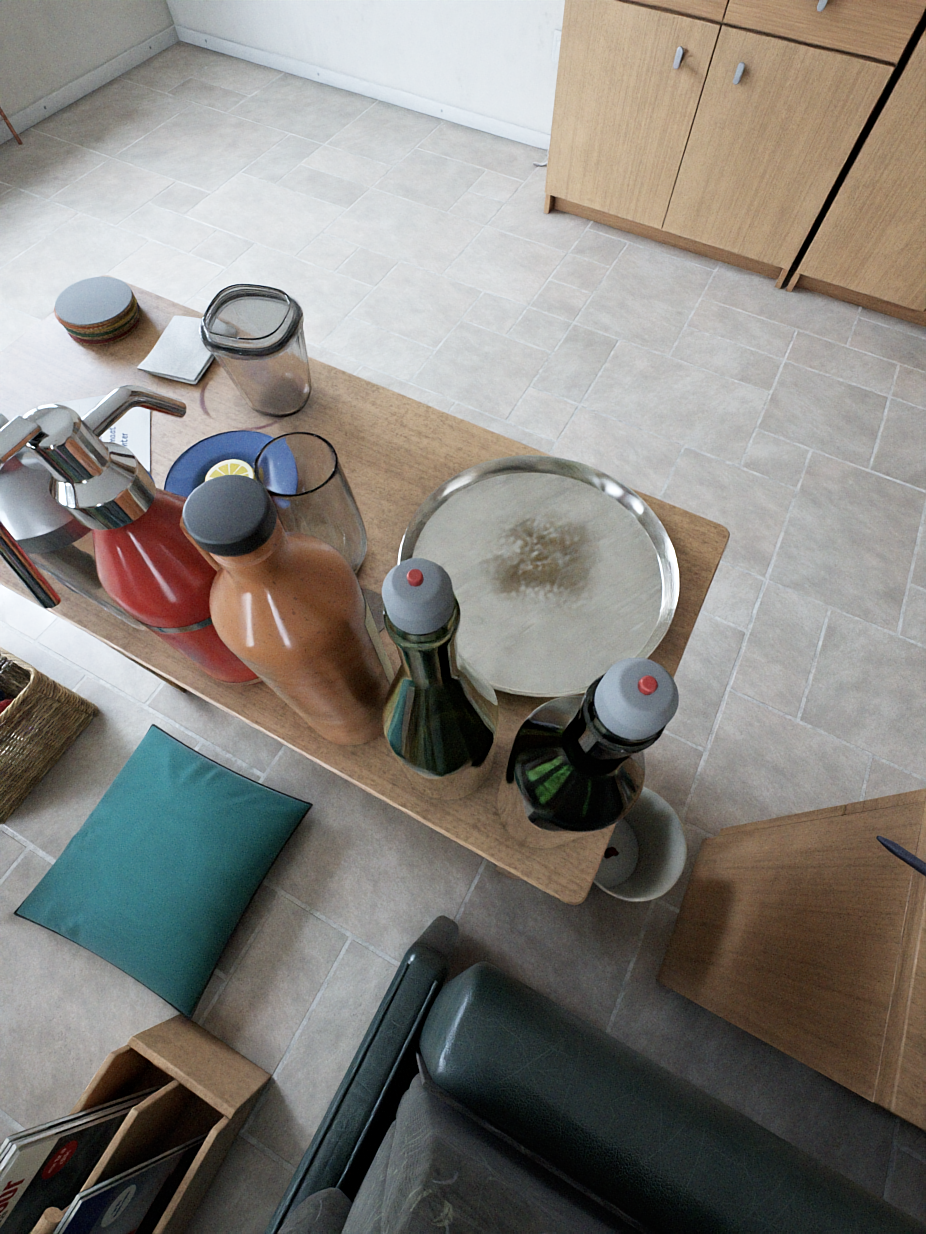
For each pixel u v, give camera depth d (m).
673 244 1.942
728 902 0.881
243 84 2.371
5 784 1.053
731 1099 0.940
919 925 0.503
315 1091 0.933
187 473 0.583
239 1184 0.881
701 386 1.658
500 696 0.503
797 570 1.390
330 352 1.687
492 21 1.959
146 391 0.306
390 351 1.695
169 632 0.384
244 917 1.040
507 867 0.444
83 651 1.259
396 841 1.102
